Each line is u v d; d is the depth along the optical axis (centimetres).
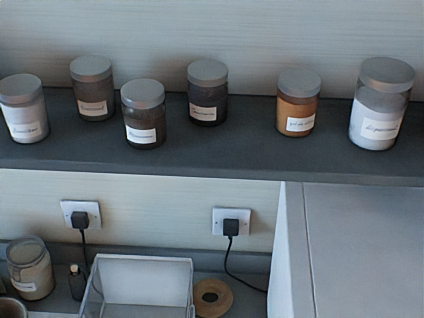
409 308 79.1
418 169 87.2
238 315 124.8
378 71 84.8
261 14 93.3
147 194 121.6
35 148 90.0
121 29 96.4
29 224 129.9
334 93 102.5
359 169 87.0
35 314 124.2
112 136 92.7
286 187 98.5
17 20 96.3
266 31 95.2
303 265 84.9
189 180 118.3
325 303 79.6
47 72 102.8
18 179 120.8
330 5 91.6
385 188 98.6
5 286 130.1
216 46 97.6
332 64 98.6
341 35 95.0
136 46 98.4
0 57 101.3
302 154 89.7
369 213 93.7
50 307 125.8
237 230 122.6
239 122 96.3
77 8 94.3
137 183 119.7
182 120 96.5
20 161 87.9
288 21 93.8
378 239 89.2
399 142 92.5
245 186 118.6
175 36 96.7
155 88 86.7
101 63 92.4
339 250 87.3
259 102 101.2
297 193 97.3
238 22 94.4
